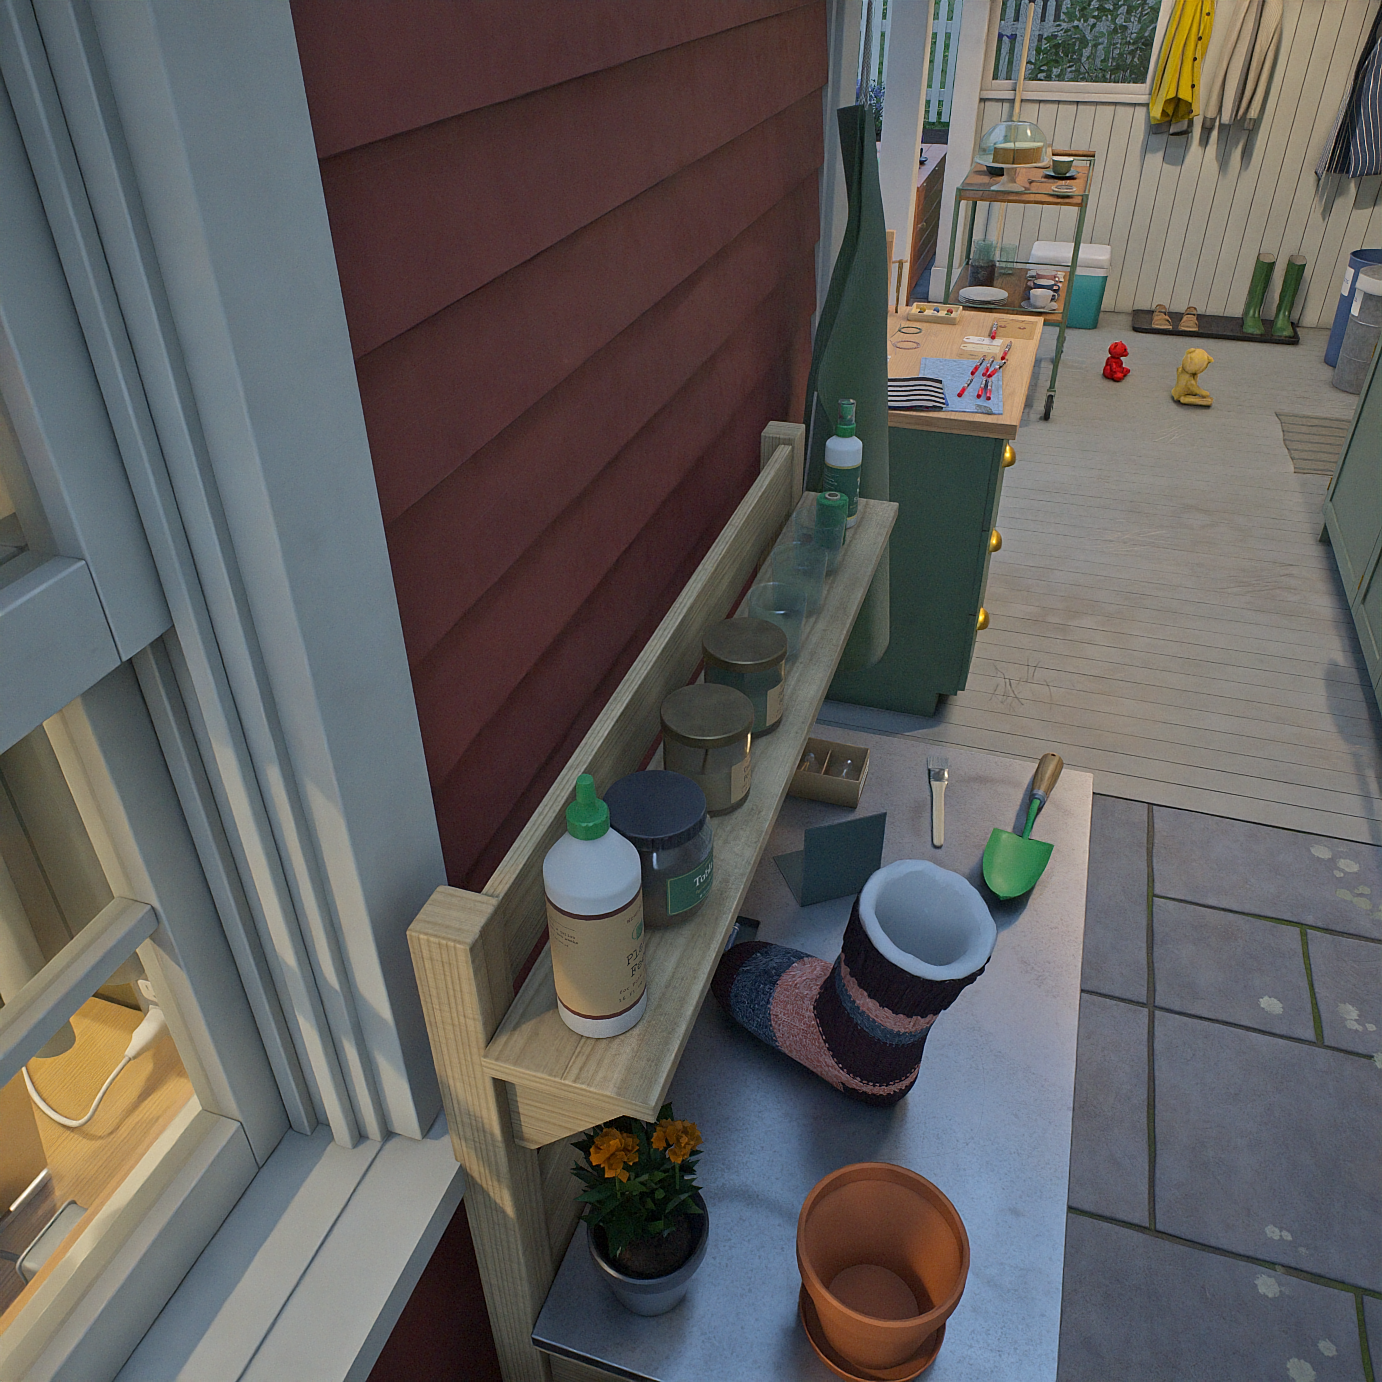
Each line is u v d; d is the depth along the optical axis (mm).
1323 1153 1898
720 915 836
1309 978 2211
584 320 913
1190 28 4913
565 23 796
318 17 554
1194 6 4863
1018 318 3058
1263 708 2939
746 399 1456
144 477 534
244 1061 778
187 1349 721
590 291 919
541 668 963
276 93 504
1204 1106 1975
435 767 796
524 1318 947
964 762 1553
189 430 528
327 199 587
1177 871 2452
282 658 604
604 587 1076
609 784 910
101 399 517
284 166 517
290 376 547
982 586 2780
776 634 997
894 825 1449
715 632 1000
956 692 2855
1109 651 3169
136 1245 715
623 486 1070
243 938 725
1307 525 3787
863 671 2909
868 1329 831
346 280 608
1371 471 3197
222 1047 751
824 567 1270
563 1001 739
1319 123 5063
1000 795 1495
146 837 649
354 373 596
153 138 460
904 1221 940
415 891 761
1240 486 4042
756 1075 1143
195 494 546
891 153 3845
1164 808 2621
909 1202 930
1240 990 2183
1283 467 4172
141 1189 746
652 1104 705
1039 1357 919
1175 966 2233
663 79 998
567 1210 1001
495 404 790
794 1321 944
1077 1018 1196
